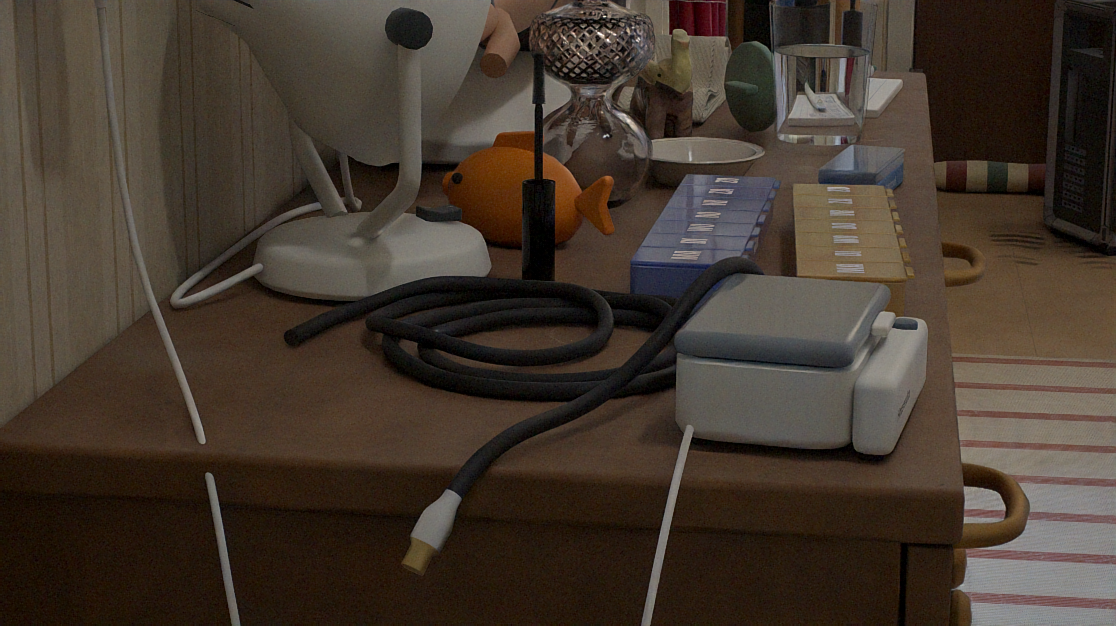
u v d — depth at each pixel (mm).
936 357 998
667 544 852
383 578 872
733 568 851
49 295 952
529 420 863
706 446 873
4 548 892
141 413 912
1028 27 5300
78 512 884
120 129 1033
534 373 944
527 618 868
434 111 1065
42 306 944
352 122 1067
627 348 1010
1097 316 4232
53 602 895
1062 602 2835
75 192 978
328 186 1147
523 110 1502
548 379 941
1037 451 3427
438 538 826
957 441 884
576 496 844
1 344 901
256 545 876
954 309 4278
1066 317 4224
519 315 1040
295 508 862
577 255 1186
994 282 4487
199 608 887
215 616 886
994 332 4117
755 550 848
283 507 863
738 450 869
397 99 1058
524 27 1479
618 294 1070
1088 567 2954
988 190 5330
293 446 871
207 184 1172
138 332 1033
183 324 1047
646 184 1369
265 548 876
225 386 949
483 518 852
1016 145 5371
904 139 1523
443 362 961
